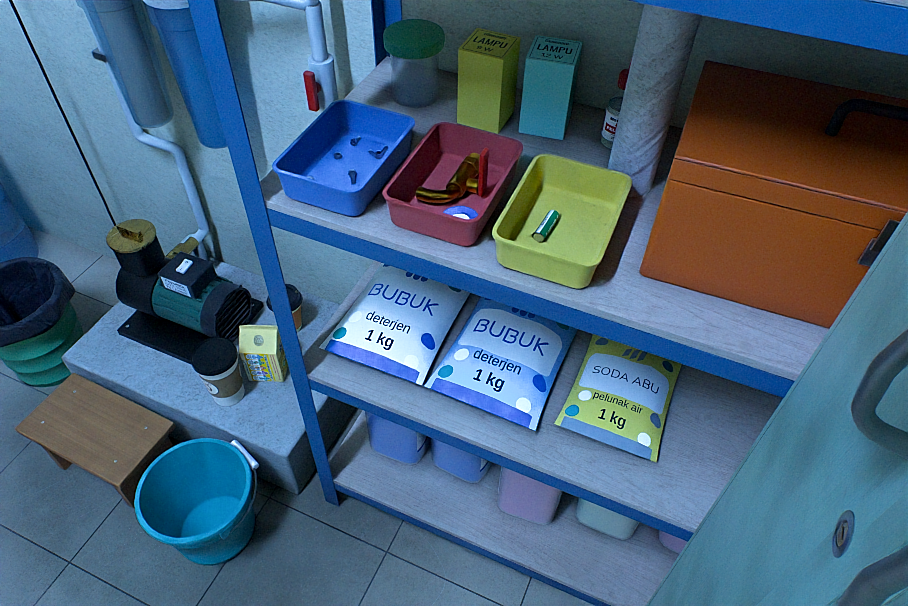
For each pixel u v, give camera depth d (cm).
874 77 85.5
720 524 76.6
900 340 30.0
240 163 84.8
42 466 160.5
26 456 162.2
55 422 149.9
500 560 137.2
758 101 73.7
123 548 147.8
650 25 73.7
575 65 89.9
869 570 24.7
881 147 68.3
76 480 158.2
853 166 66.2
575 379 116.7
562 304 78.5
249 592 141.8
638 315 76.0
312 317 167.6
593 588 131.0
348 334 118.7
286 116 133.7
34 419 150.4
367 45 114.2
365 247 86.3
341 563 145.9
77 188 186.6
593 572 133.0
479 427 110.4
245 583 143.0
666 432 109.9
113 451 145.3
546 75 91.2
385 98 104.6
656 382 111.4
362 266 156.8
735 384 116.2
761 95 74.5
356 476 146.2
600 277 79.8
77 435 147.8
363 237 85.3
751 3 48.7
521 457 106.8
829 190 63.8
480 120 98.2
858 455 42.9
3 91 169.2
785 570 49.2
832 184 64.4
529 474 108.4
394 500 142.6
